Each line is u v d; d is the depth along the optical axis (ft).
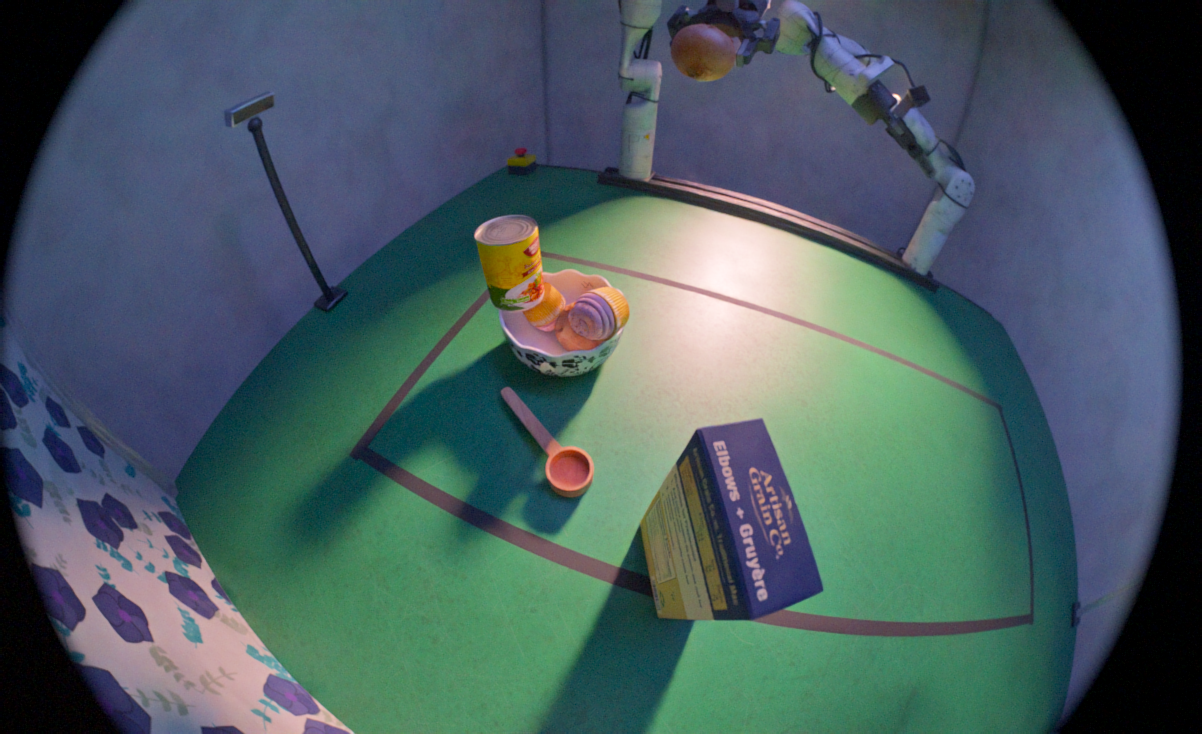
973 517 0.959
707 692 0.739
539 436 1.245
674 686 0.762
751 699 0.702
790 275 2.124
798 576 0.415
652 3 1.524
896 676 0.617
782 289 2.008
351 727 0.558
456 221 2.513
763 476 0.526
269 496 1.063
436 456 1.263
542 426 1.272
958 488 1.078
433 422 1.360
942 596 0.770
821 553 1.005
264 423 1.293
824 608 0.871
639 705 0.727
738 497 0.503
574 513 1.144
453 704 0.697
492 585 0.972
